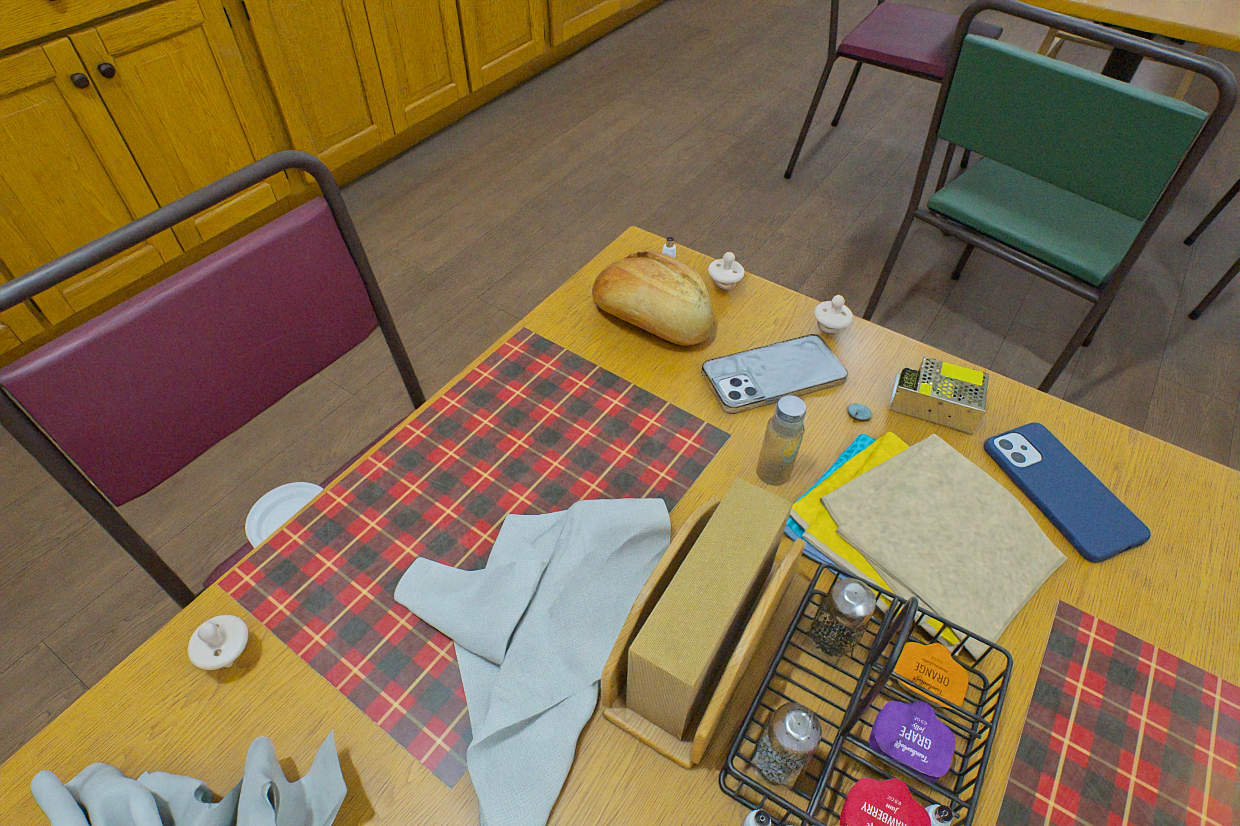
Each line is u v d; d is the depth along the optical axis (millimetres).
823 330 852
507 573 605
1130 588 641
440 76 2429
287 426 1728
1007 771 541
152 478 867
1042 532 659
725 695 488
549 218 2299
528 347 832
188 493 1599
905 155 2573
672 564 541
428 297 2041
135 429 827
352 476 711
